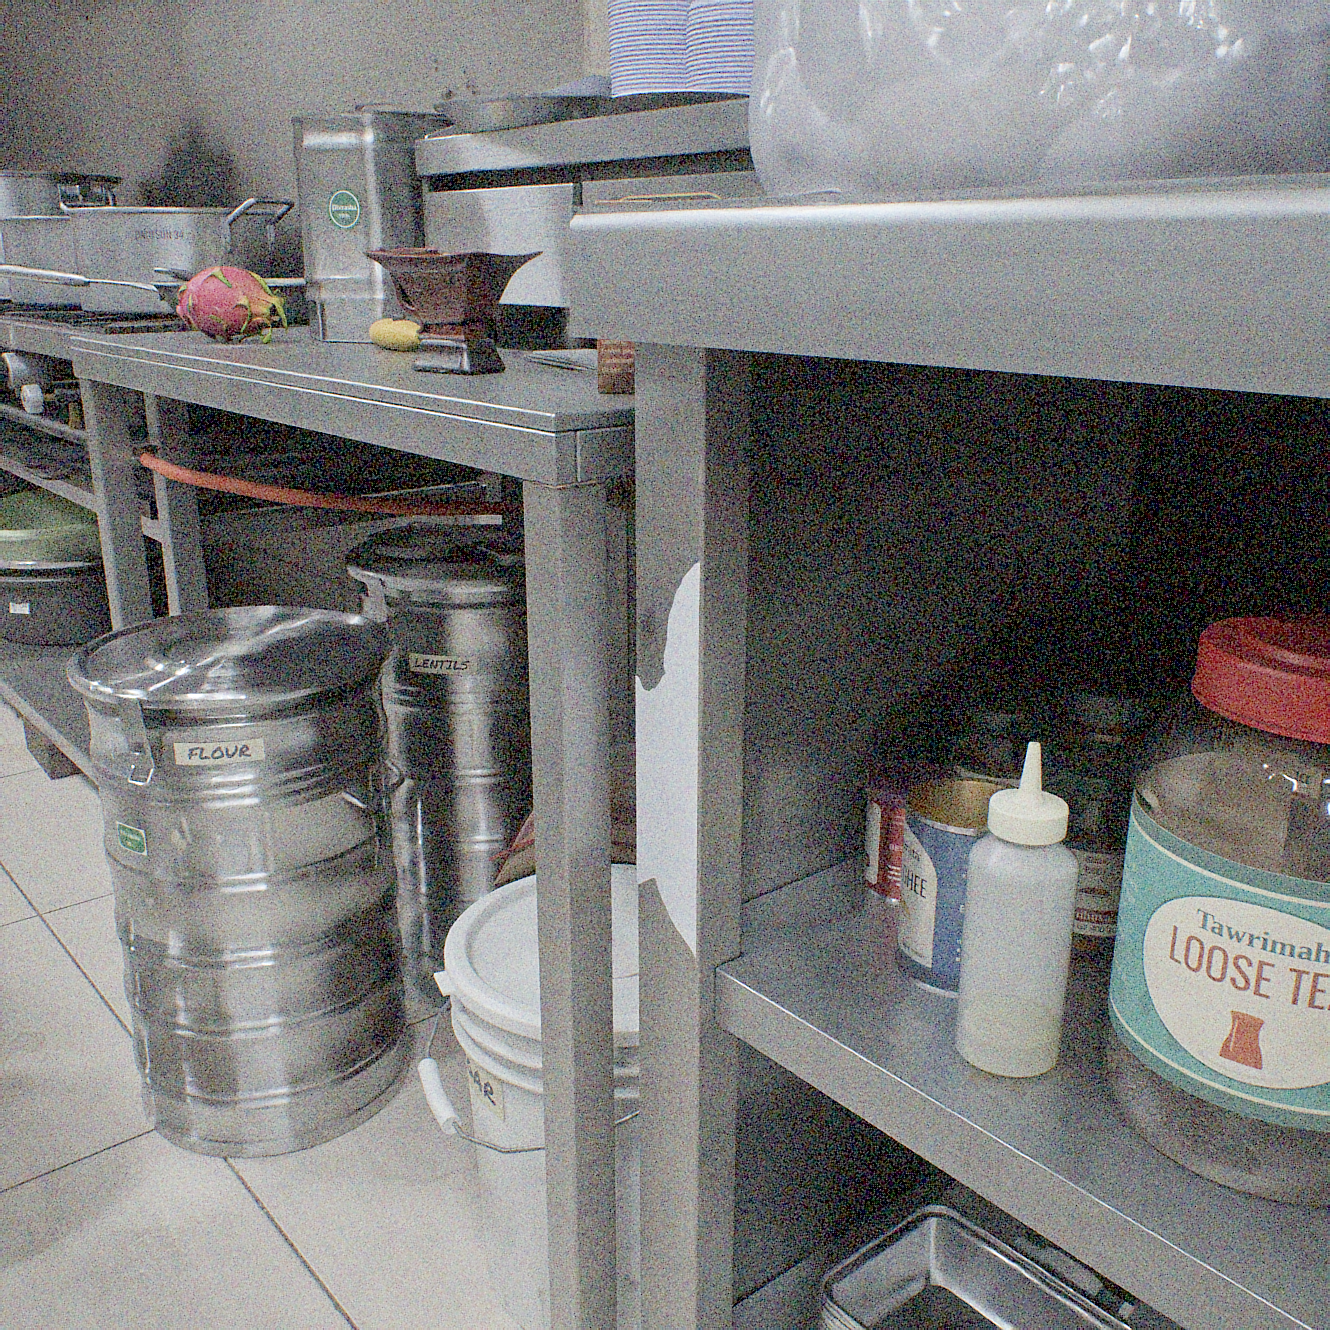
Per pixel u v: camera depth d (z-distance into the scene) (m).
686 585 0.795
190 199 2.763
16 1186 1.359
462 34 1.884
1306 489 1.052
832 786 0.998
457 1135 1.436
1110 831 1.033
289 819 1.304
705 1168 0.921
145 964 1.361
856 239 0.603
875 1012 0.824
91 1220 1.311
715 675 0.811
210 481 1.477
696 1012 0.877
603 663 0.868
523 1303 1.163
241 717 1.263
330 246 1.357
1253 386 0.474
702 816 0.833
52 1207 1.329
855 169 0.627
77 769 2.421
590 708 0.871
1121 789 0.845
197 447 2.304
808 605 0.932
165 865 1.302
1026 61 0.561
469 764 1.561
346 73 2.164
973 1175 0.726
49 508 3.073
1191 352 0.490
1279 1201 0.660
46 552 2.748
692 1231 0.933
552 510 0.819
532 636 0.866
